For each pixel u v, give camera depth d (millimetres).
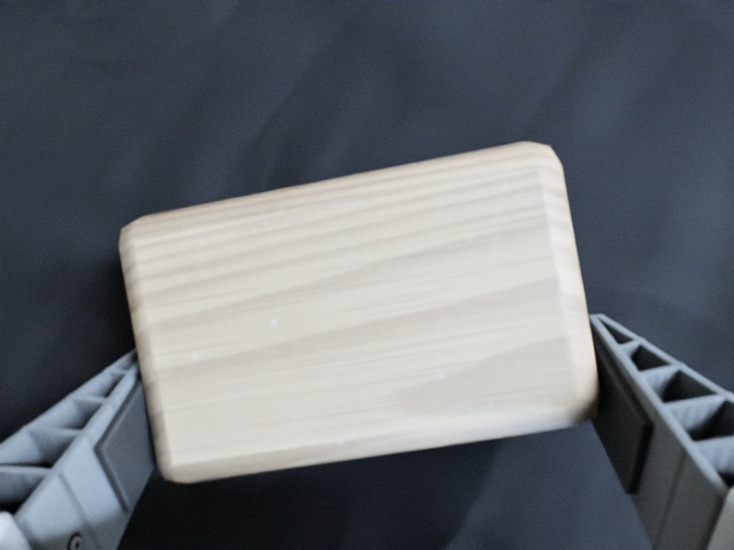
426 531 138
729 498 64
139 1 143
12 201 147
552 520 135
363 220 98
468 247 96
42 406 147
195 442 101
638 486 91
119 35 144
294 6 140
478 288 96
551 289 95
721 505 67
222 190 142
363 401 98
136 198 144
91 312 146
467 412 97
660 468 83
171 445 102
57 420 96
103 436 92
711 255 131
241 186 141
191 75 142
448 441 99
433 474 138
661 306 133
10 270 148
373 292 98
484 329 96
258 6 140
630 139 133
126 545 146
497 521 137
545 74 134
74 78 145
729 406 84
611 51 133
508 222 96
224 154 142
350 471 140
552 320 95
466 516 137
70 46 145
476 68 136
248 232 100
